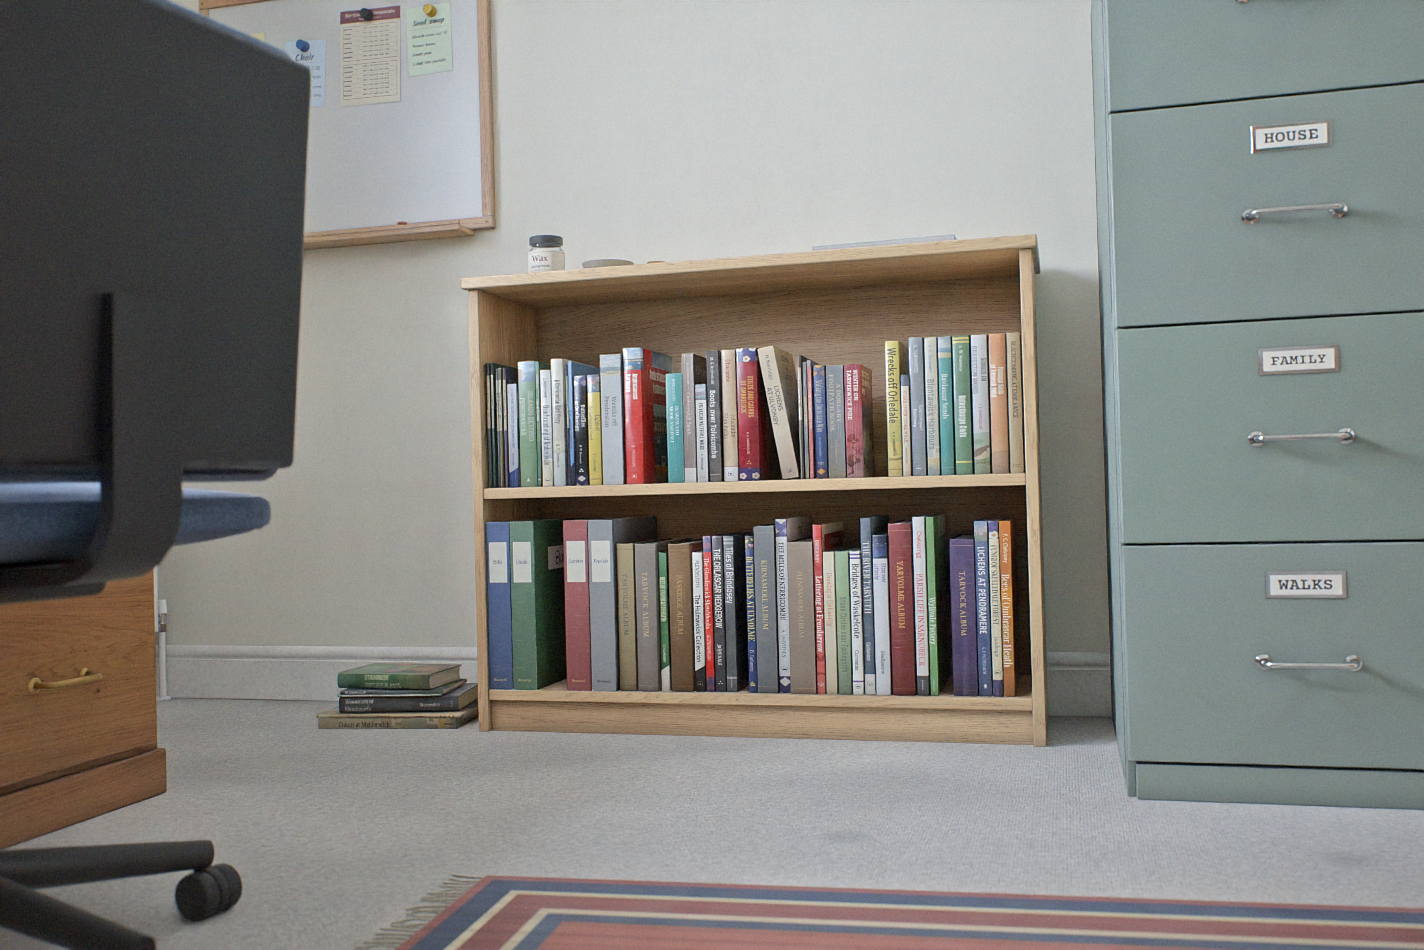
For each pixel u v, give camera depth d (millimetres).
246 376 1177
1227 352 1701
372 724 2417
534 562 2342
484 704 2358
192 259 1110
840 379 2199
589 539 2311
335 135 2771
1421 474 1638
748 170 2538
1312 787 1674
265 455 1205
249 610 2839
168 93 1075
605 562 2302
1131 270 1734
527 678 2342
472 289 2368
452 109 2696
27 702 1667
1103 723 2282
